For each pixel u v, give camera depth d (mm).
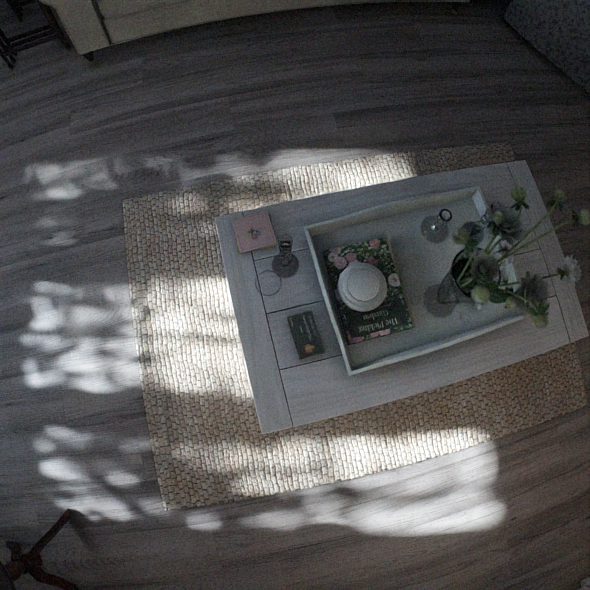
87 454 1560
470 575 1472
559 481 1562
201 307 1694
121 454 1567
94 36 1752
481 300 697
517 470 1576
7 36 2064
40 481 1524
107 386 1626
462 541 1509
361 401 1148
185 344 1661
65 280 1720
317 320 1196
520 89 2013
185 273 1724
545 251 1261
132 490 1535
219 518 1522
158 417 1593
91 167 1844
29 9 2118
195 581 1457
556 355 1677
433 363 1175
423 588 1462
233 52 2008
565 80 2054
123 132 1889
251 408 1610
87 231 1772
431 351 1131
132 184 1826
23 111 1925
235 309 1199
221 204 1796
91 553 1464
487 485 1563
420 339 1181
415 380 1164
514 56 2073
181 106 1924
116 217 1789
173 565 1470
